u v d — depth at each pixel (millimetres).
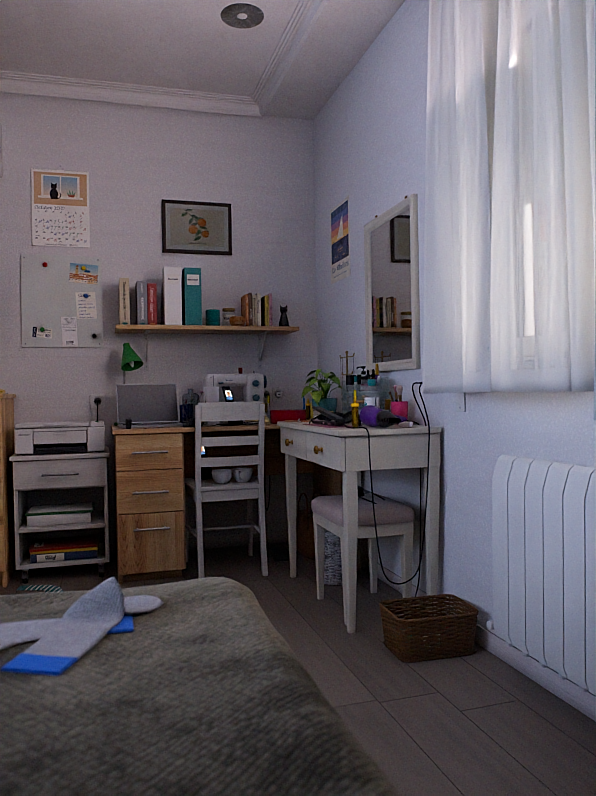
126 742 558
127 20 2881
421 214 2614
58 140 3498
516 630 1859
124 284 3406
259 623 849
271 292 3842
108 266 3577
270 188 3836
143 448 3063
